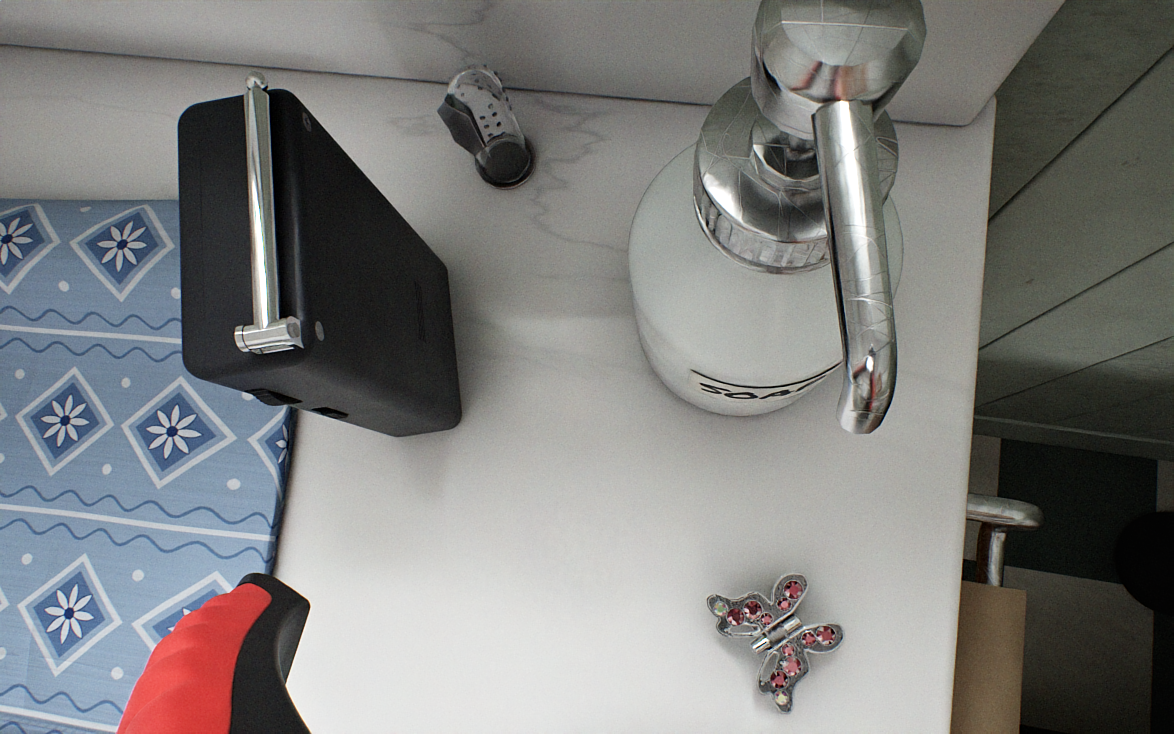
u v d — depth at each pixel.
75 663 0.254
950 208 0.264
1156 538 0.916
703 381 0.205
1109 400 0.728
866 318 0.098
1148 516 0.954
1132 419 0.794
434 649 0.253
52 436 0.277
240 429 0.270
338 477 0.269
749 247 0.147
